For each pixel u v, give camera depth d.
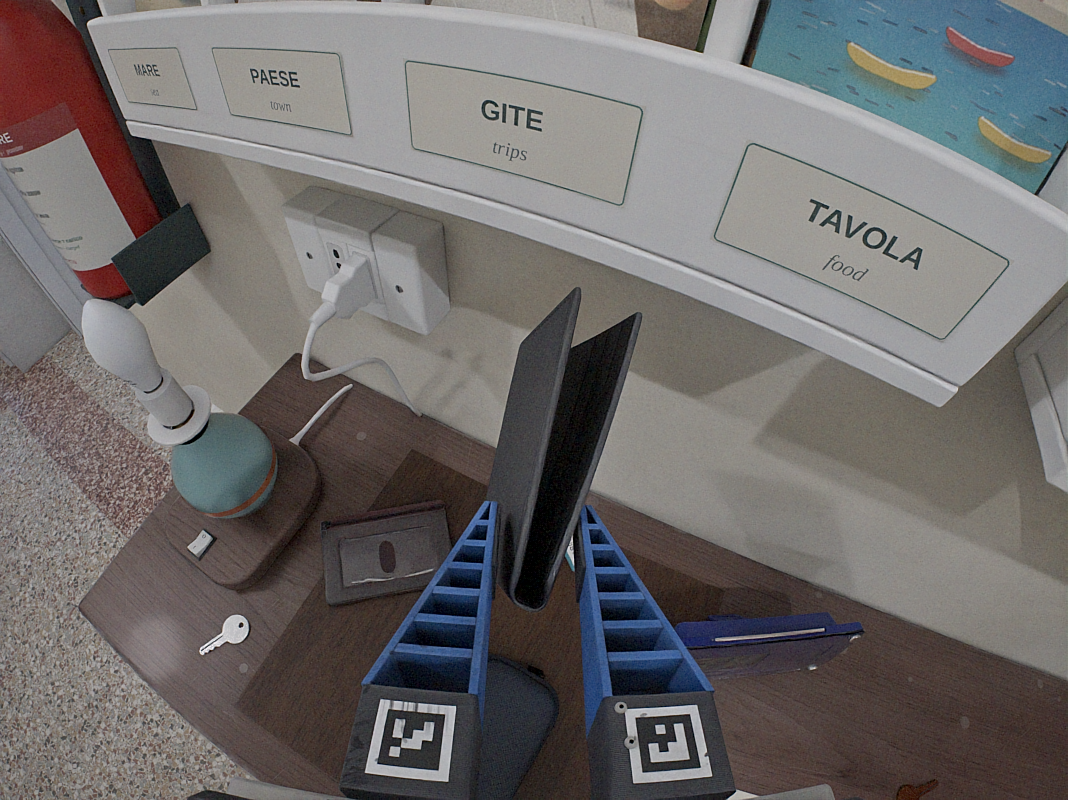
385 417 0.475
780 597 0.391
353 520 0.398
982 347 0.122
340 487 0.425
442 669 0.100
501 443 0.202
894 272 0.123
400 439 0.462
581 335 0.307
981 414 0.206
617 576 0.125
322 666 0.329
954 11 0.088
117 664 0.885
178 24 0.158
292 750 0.288
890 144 0.099
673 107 0.120
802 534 0.359
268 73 0.164
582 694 0.336
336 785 0.278
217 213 0.390
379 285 0.309
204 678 0.308
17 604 0.904
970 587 0.307
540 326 0.188
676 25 0.121
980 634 0.348
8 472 1.126
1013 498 0.229
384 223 0.280
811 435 0.278
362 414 0.475
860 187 0.111
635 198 0.147
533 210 0.169
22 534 1.022
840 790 0.288
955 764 0.292
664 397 0.315
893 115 0.114
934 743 0.305
